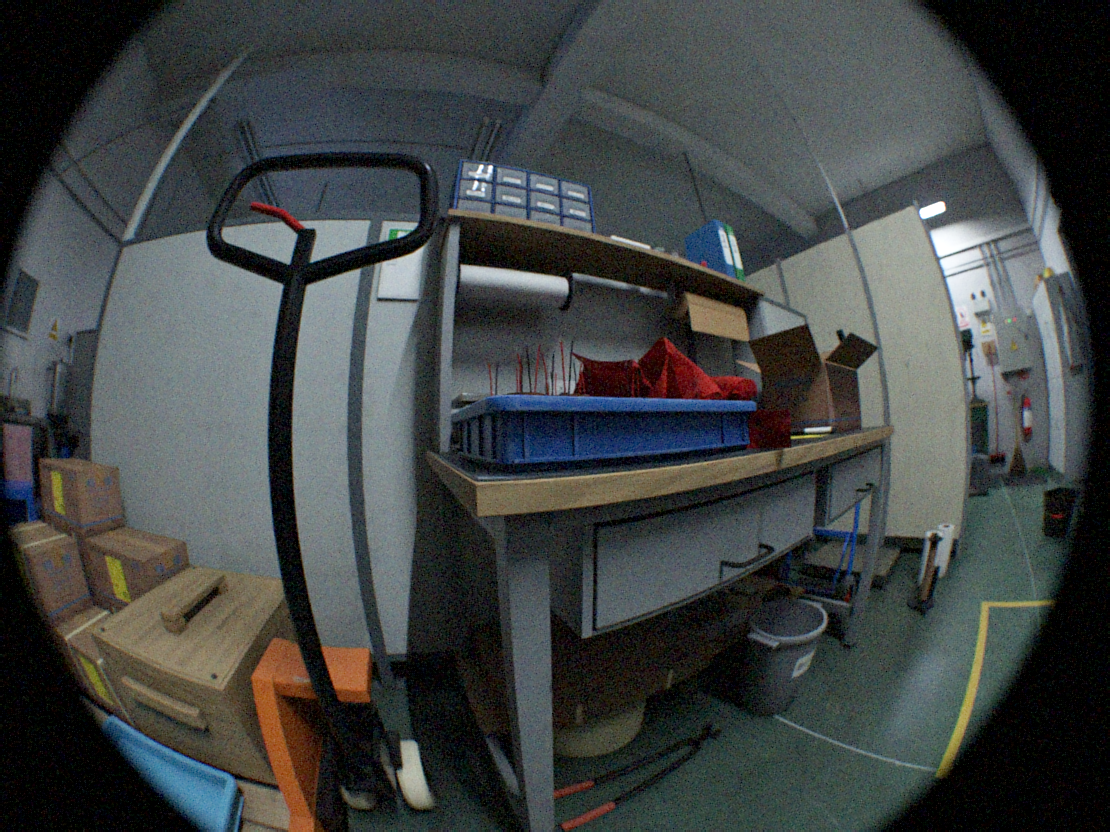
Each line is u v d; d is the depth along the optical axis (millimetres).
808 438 563
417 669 902
